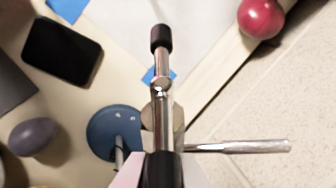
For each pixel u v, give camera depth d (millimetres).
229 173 342
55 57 384
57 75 393
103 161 471
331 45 341
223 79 467
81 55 391
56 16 377
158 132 82
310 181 250
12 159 434
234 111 425
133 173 78
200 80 458
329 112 281
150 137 107
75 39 382
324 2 410
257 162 316
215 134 421
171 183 69
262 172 301
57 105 420
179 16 412
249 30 387
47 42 375
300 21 430
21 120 416
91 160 465
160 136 81
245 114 392
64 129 436
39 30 368
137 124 442
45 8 371
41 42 374
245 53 459
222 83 469
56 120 428
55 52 382
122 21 397
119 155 374
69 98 420
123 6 390
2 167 392
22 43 379
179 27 418
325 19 383
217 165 370
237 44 450
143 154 95
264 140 132
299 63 368
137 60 423
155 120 86
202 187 71
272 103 361
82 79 403
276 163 294
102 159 454
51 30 371
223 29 435
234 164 348
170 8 405
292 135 300
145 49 418
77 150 453
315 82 323
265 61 438
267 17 373
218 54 449
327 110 284
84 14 383
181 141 114
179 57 435
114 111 426
